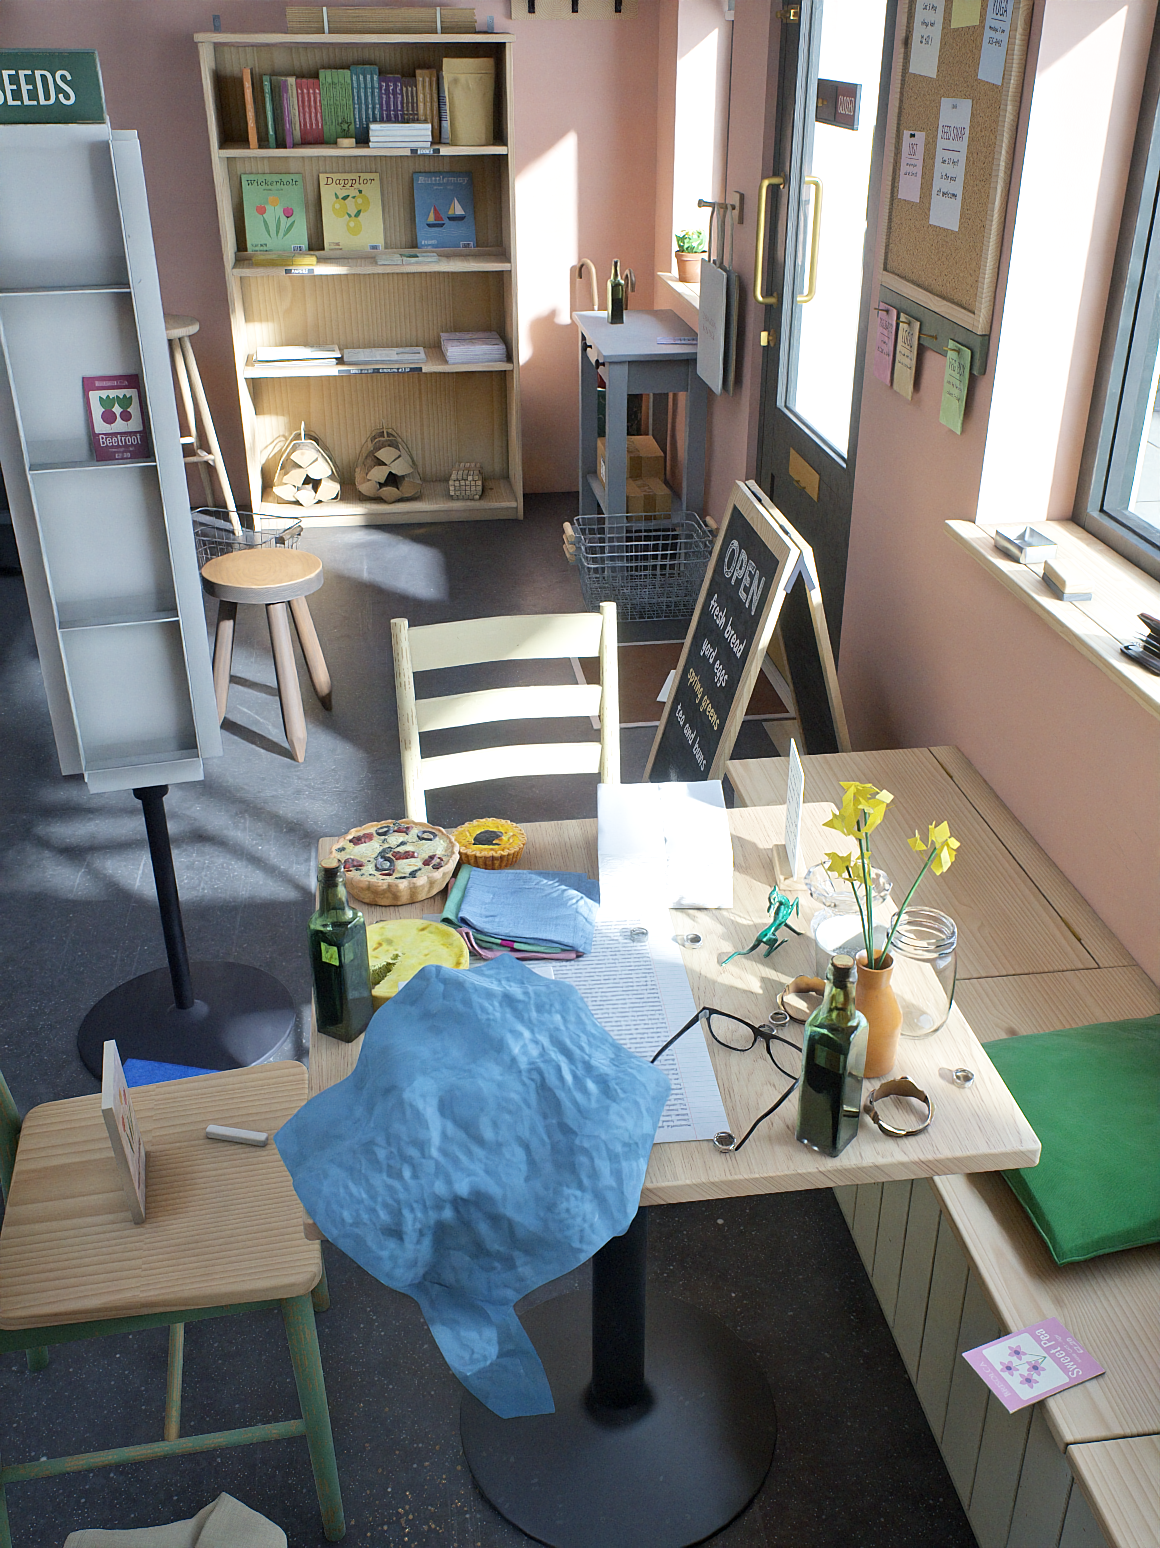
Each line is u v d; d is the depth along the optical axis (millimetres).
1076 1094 1783
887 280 2964
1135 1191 1653
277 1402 2025
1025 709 2501
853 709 3445
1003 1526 1686
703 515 4936
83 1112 1879
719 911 1761
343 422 5597
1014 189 2416
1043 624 2410
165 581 2284
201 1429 1988
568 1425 1967
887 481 3109
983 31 2462
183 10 4912
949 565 2796
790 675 3312
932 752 2787
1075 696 2314
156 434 2181
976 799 2618
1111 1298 1607
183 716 2393
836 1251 2266
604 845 1748
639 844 1750
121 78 4978
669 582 4819
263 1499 1895
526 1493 1888
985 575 2631
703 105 4953
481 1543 1840
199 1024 2729
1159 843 2088
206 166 5136
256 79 5022
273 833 3421
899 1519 1868
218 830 3434
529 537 5350
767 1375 2062
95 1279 1633
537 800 3562
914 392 2920
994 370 2537
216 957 2973
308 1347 1695
